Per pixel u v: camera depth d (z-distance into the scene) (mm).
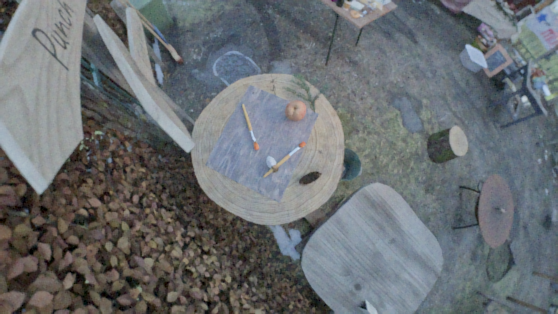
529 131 1944
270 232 1564
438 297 1359
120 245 353
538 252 1382
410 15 2401
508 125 1768
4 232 112
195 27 2170
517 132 1920
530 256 1380
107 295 378
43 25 133
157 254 465
